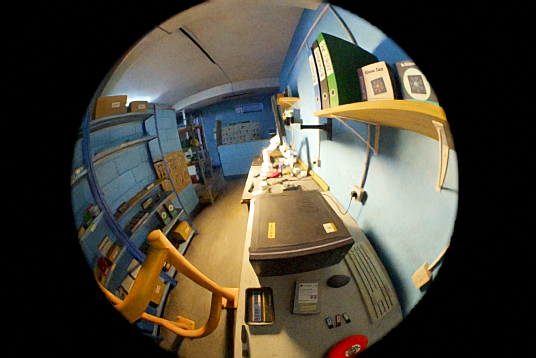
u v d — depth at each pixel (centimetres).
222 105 378.4
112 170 44.3
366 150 43.1
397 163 25.8
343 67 17.3
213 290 52.7
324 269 37.3
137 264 44.8
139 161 84.2
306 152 145.3
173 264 32.9
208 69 129.5
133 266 40.4
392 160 28.5
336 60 16.4
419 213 13.9
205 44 58.5
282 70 166.9
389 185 31.7
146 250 63.2
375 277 22.3
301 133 152.7
